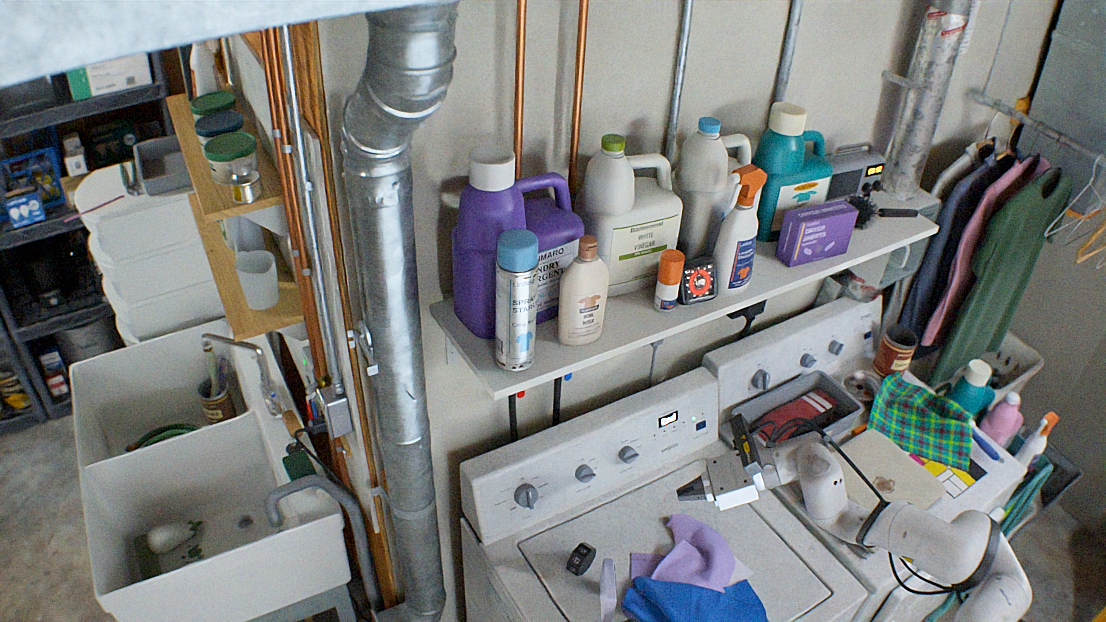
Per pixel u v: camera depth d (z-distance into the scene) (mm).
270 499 1701
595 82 1362
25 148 3071
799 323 2035
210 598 1699
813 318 2056
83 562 2493
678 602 1511
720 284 1435
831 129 1799
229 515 2084
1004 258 1955
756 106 1615
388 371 1334
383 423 1429
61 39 561
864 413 2002
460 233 1238
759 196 1499
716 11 1408
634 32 1341
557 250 1283
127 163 2234
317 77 1093
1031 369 2687
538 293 1314
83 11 559
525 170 1396
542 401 1803
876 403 1988
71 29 561
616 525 1692
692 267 1391
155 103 3308
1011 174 1869
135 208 2026
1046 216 1960
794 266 1547
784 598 1540
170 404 2356
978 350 2260
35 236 2601
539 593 1544
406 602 1862
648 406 1761
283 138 1250
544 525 1686
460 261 1271
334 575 1894
